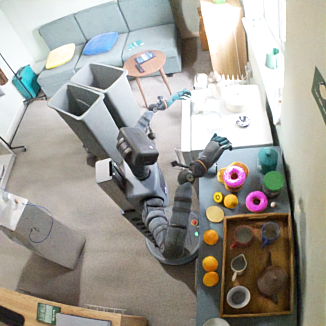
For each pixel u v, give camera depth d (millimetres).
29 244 1929
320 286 692
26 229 1634
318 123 728
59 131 3191
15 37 3489
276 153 1219
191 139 1572
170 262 1807
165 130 2752
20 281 2197
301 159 982
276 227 1061
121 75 2008
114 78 2239
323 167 717
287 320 886
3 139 2995
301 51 768
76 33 3340
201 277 1104
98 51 3077
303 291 894
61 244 1993
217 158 971
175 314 1768
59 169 2844
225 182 1259
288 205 1172
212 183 1346
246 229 1108
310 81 742
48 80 3293
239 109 1538
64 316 1366
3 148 3017
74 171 2770
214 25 2102
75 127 2152
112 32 3197
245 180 1306
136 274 2021
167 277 1950
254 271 1047
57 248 1948
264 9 1828
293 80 951
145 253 2104
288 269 1005
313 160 819
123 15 3111
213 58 2413
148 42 3008
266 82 1505
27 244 1910
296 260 1071
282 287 899
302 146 951
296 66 869
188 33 3537
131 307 1872
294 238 1136
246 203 1210
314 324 679
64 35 3360
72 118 1984
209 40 2244
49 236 1858
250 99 1508
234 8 1931
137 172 1147
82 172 2733
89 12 3057
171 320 1747
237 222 1193
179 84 3084
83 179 2680
